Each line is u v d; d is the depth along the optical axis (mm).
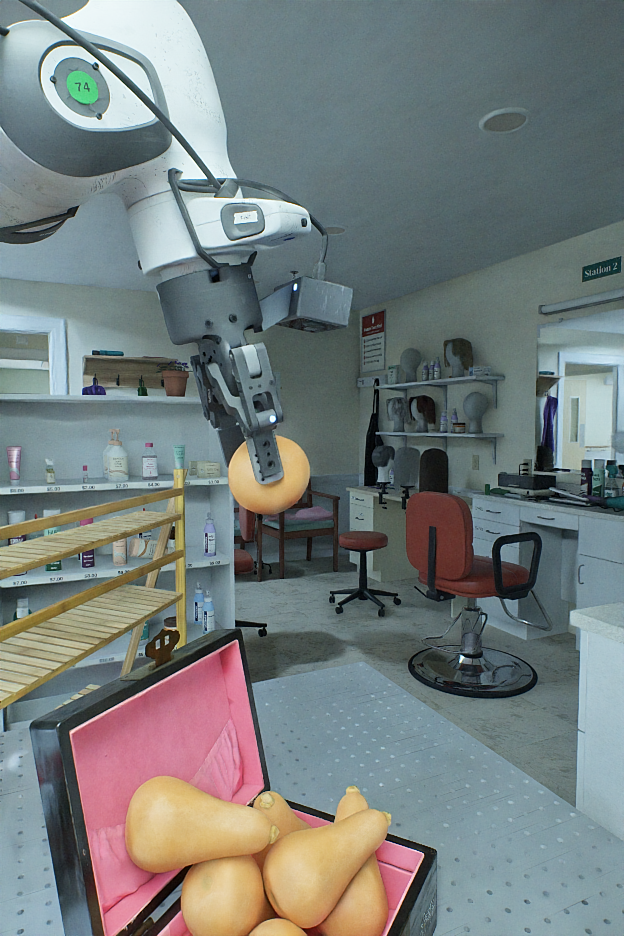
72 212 422
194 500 2752
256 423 431
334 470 6002
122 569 2348
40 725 455
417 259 4176
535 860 652
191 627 2658
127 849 481
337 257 4120
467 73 1960
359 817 535
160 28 402
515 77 1984
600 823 1242
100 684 2621
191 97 414
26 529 1134
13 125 345
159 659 547
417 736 912
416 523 3125
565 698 2892
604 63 1908
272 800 529
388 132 2356
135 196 428
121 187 428
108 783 506
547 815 727
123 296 5055
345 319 490
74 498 2533
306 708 1003
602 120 2267
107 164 378
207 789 596
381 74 1965
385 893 538
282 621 4033
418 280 4787
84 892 442
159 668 544
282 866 487
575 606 3757
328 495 5420
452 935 557
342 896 518
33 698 2509
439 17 1690
